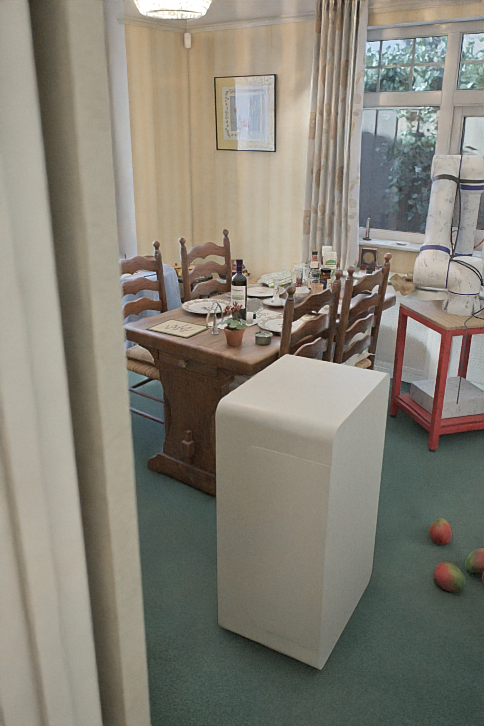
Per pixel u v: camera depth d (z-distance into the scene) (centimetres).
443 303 338.2
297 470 177.1
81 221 63.6
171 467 307.3
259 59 446.9
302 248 450.0
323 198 429.9
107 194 64.3
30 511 63.3
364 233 449.4
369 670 202.0
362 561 223.3
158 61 462.6
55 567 69.4
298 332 264.6
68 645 73.8
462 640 213.9
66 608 72.2
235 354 259.0
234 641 213.2
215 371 270.7
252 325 296.0
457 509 286.6
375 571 246.7
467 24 371.0
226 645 211.5
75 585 72.5
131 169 466.3
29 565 64.8
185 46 476.2
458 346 407.7
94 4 58.3
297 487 179.0
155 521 277.3
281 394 190.7
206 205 514.3
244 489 189.5
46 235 59.8
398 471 317.8
